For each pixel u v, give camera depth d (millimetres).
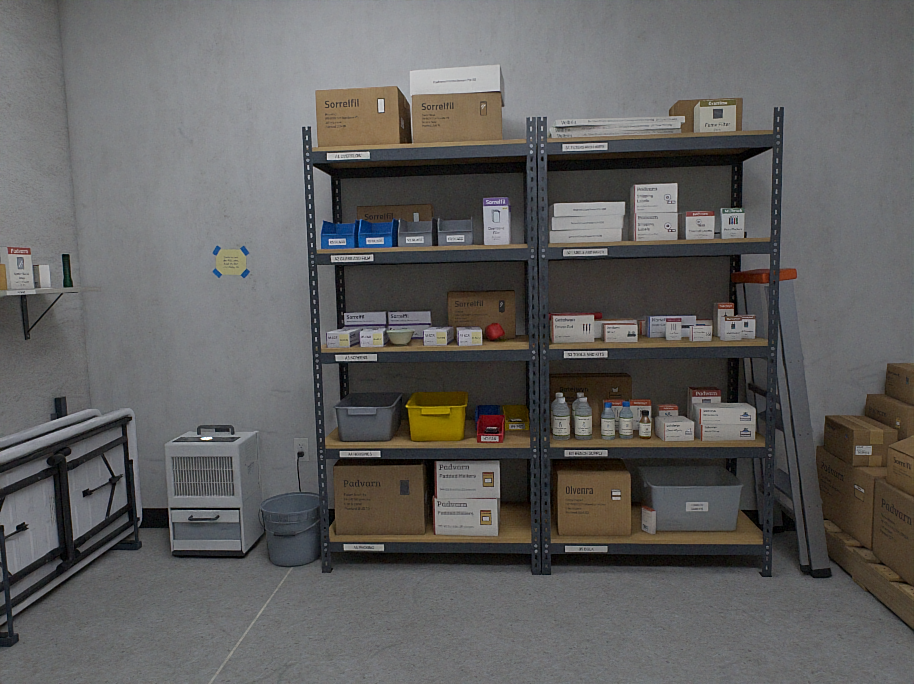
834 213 2976
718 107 2581
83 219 3228
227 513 2936
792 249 3006
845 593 2529
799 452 2630
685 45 2947
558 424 2730
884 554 2482
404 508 2799
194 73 3116
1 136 2759
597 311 3098
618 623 2354
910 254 2972
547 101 3015
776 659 2117
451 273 3128
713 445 2642
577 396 2838
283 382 3242
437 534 2805
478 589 2631
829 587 2579
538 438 2687
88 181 3207
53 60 3088
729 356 2600
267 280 3195
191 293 3229
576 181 3042
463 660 2153
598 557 2896
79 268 3253
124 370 3295
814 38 2906
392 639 2286
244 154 3139
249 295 3209
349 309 3181
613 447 2672
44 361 2995
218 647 2262
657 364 3103
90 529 2868
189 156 3159
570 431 2882
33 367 2924
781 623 2329
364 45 3047
